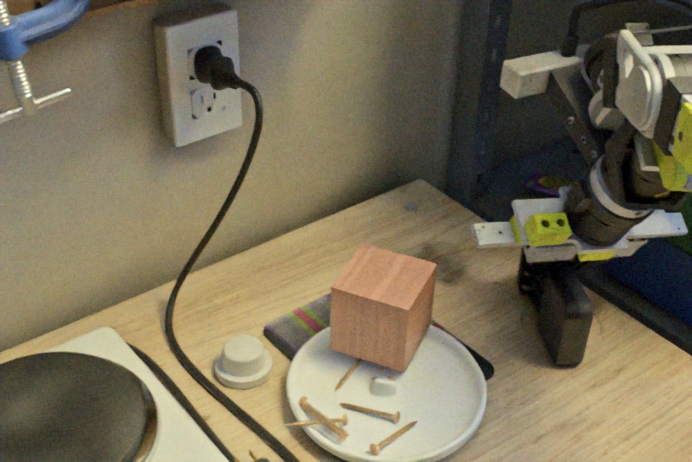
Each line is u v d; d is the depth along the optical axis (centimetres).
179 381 85.1
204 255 99.8
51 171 83.8
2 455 67.9
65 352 76.5
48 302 90.4
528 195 115.6
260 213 101.8
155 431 71.3
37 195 84.1
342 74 99.4
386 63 102.5
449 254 100.8
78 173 85.5
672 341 96.3
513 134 122.6
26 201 83.7
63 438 69.3
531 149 126.7
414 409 81.7
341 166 106.0
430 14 103.0
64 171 84.6
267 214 102.5
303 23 93.0
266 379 85.3
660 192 74.1
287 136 98.8
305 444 79.5
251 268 98.3
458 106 109.5
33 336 91.2
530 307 94.1
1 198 82.0
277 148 98.8
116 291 94.8
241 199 99.1
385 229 104.3
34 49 77.4
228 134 93.9
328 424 79.2
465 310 93.6
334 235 103.2
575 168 120.8
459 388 83.8
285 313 92.8
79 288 91.8
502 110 118.8
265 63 92.5
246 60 90.9
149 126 87.8
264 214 102.2
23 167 81.9
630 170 73.3
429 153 114.2
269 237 104.4
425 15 102.7
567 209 81.8
